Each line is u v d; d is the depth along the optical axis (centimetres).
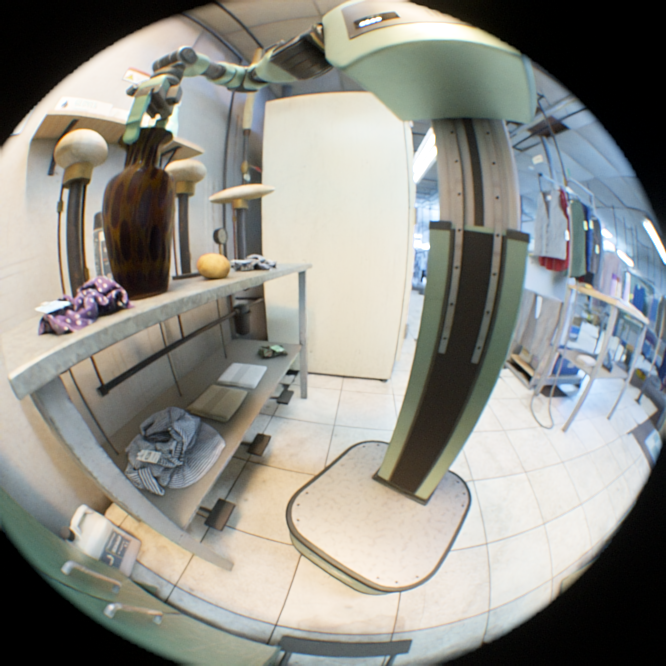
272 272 58.7
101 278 21.9
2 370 18.5
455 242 27.0
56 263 35.7
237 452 90.8
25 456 19.9
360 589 28.7
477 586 21.3
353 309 130.7
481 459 76.4
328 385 144.9
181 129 62.9
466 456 80.4
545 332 105.4
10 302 21.1
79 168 15.5
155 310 23.4
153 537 43.1
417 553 30.0
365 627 18.6
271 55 13.6
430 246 30.3
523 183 209.9
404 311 124.6
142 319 21.5
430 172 316.4
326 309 134.3
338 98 77.1
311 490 51.1
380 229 109.4
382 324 130.3
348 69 11.1
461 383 32.7
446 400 35.4
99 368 57.3
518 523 38.4
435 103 14.7
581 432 63.2
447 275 29.8
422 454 41.5
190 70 14.2
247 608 25.8
